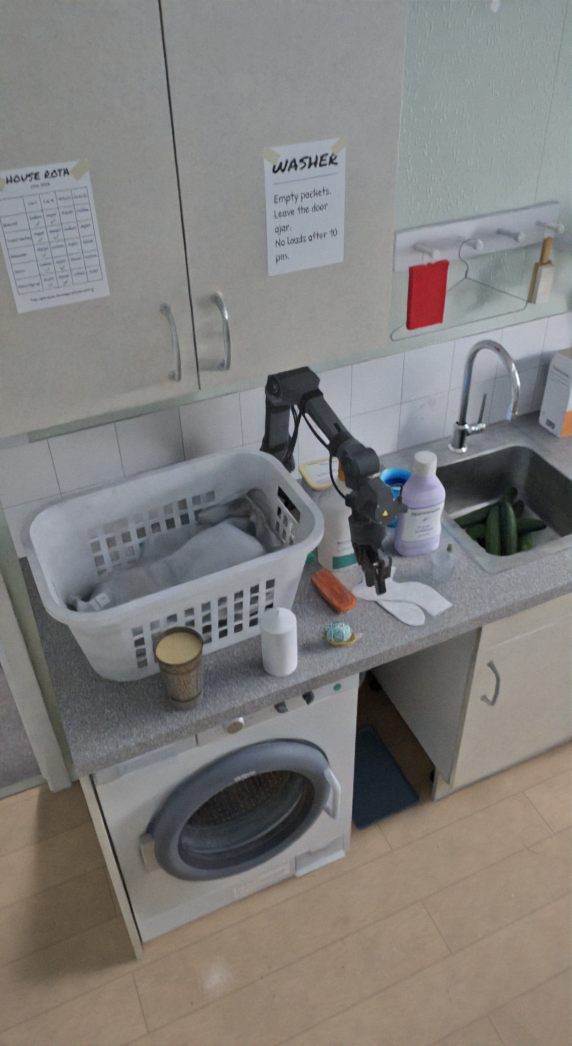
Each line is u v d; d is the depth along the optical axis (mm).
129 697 1553
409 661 2243
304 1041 1876
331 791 1998
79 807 2363
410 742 2513
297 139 1284
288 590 1613
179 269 1326
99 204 1214
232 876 2034
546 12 1660
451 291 1969
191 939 2062
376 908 2113
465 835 2267
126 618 1430
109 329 1335
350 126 1309
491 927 2069
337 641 1624
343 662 1610
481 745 2136
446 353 2069
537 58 1711
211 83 1183
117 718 1515
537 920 2080
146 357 1392
